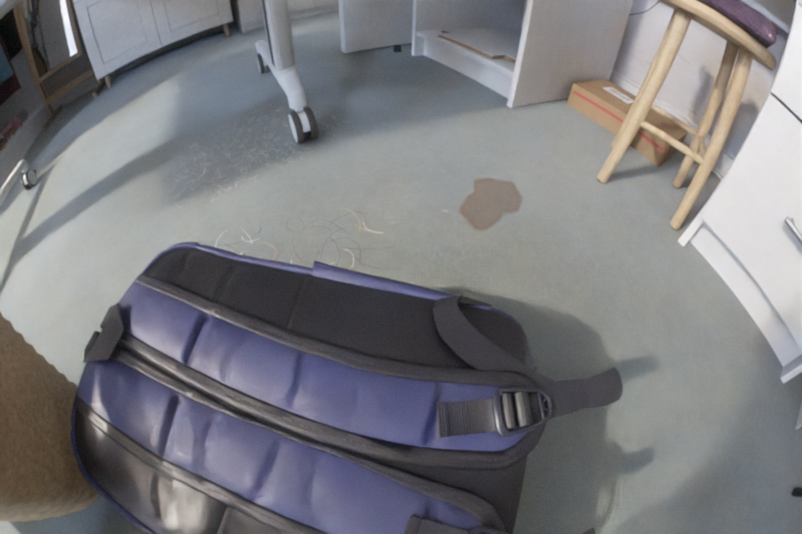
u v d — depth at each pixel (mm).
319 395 220
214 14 1292
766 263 324
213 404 212
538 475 301
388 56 1031
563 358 388
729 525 184
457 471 198
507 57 791
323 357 242
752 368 341
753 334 382
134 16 999
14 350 167
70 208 573
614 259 490
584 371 376
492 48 820
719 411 310
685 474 265
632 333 406
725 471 247
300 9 1540
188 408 205
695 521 215
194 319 252
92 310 405
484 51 791
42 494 127
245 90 879
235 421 207
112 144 753
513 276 466
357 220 528
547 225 531
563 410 208
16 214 584
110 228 522
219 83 948
